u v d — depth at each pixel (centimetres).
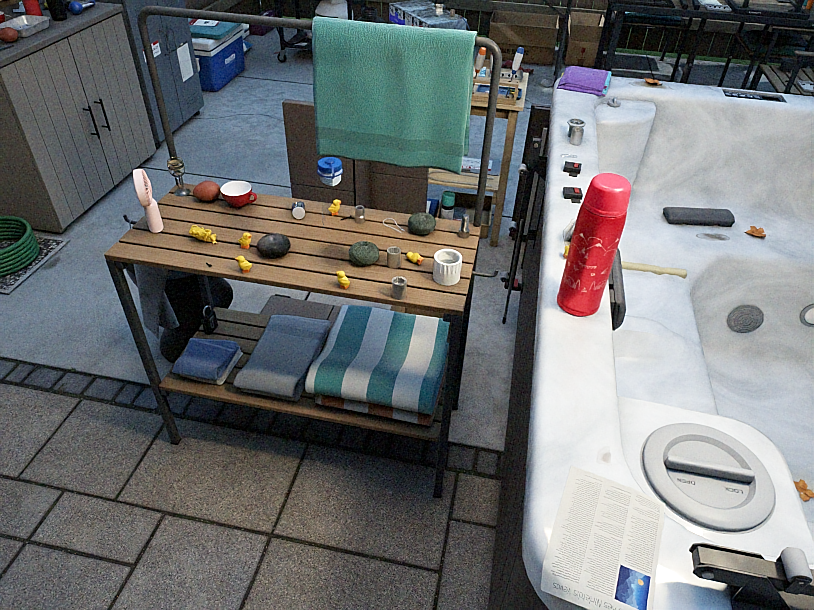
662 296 208.1
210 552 178.8
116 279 161.2
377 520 188.3
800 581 74.1
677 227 225.7
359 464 203.8
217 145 382.4
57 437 208.3
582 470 95.9
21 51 255.7
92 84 302.1
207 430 212.6
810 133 221.3
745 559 78.2
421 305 145.1
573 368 113.4
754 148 228.0
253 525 185.7
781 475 100.8
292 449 207.6
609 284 140.8
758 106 220.2
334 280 151.0
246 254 158.3
